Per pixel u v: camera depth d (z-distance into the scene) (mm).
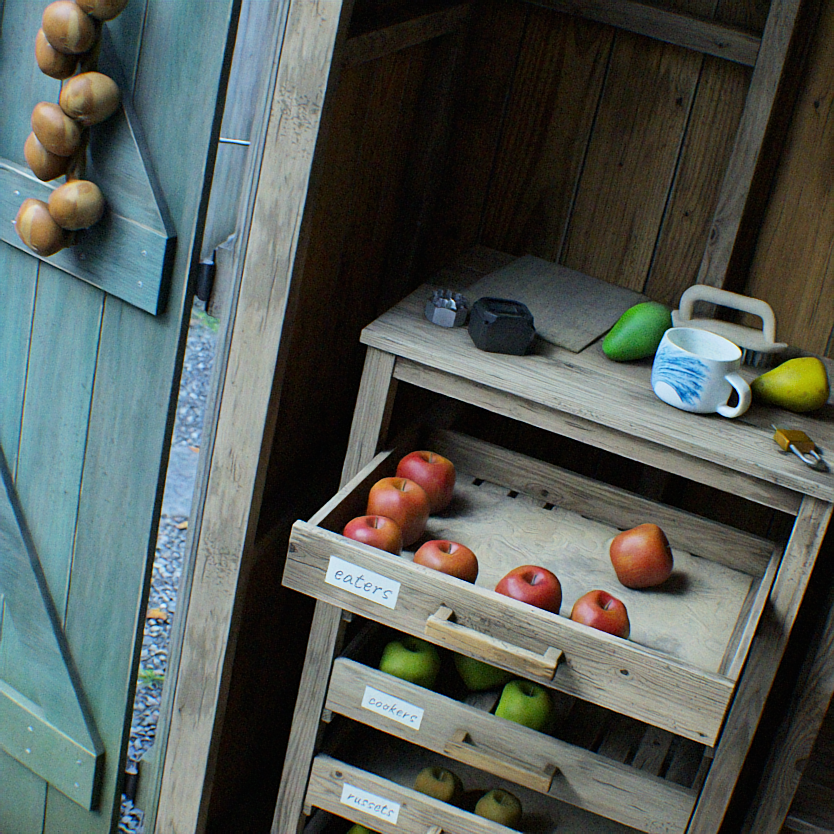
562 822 2332
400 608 1791
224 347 1957
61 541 2166
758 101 2179
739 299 2135
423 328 2029
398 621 1798
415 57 2263
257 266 1907
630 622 1896
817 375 2000
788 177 2261
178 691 2160
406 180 2396
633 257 2380
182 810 2229
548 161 2377
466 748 2104
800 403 2006
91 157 1939
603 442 1940
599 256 2398
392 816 2231
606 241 2387
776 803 2084
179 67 1851
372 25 1978
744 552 2064
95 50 1867
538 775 2081
